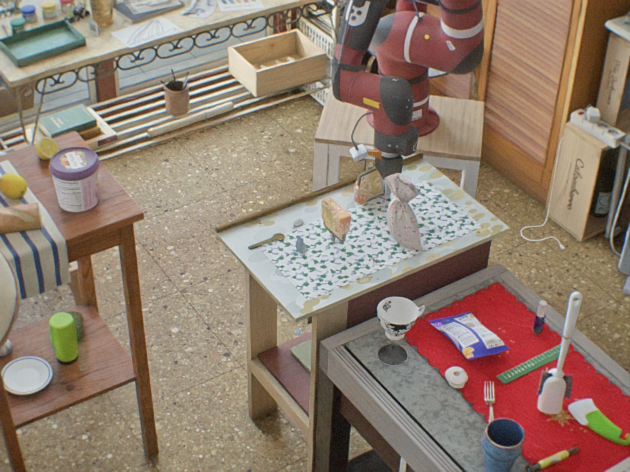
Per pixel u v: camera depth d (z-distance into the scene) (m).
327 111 3.097
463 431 2.243
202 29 3.494
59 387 2.692
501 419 2.134
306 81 4.026
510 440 2.157
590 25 3.396
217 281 3.512
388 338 2.362
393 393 2.325
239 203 3.845
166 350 3.256
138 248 3.633
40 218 2.329
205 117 3.800
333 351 2.423
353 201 2.715
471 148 2.969
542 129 3.742
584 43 3.431
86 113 3.673
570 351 2.435
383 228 2.630
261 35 4.845
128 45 3.371
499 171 4.033
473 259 2.663
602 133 3.488
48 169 2.518
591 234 3.738
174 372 3.184
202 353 3.251
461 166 2.969
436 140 2.995
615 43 3.410
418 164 2.851
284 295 2.431
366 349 2.430
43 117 3.650
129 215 2.385
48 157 2.521
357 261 2.530
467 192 3.018
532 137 3.797
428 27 2.727
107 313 3.376
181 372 3.185
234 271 3.553
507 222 3.800
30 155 2.563
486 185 3.973
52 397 2.664
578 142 3.559
